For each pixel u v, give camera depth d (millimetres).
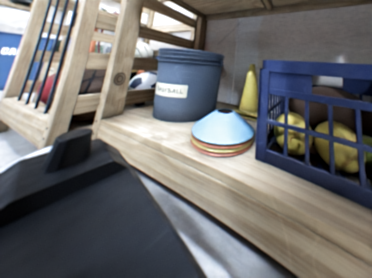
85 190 205
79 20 518
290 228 231
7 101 675
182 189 325
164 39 803
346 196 261
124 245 149
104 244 150
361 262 197
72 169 213
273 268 288
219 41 956
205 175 307
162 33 792
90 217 173
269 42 804
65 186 196
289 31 766
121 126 460
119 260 139
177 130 454
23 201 175
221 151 337
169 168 350
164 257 142
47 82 722
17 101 668
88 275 131
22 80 743
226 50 920
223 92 880
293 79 330
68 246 149
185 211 373
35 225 166
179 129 462
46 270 135
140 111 604
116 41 550
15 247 150
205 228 340
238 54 878
